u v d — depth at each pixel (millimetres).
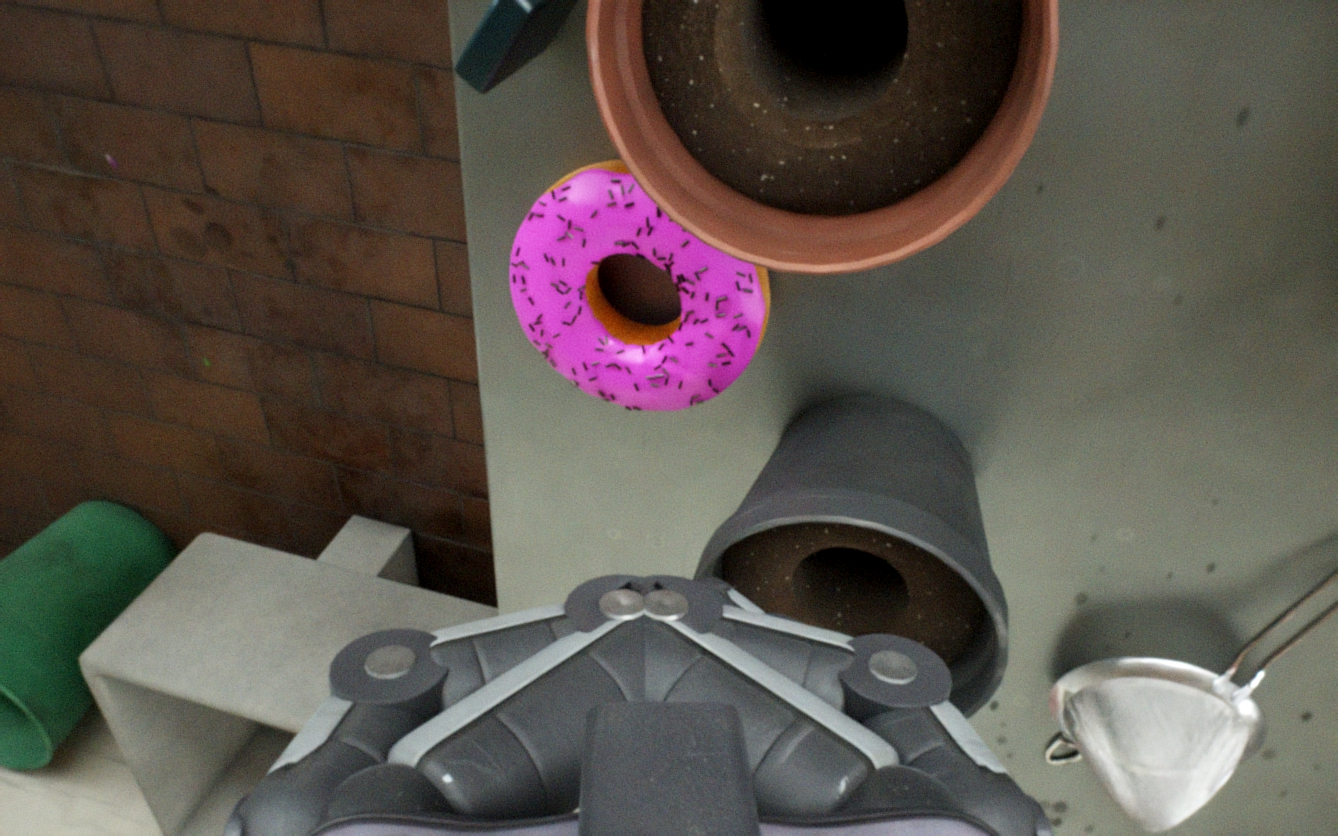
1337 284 330
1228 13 294
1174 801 442
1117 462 394
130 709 1582
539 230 368
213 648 1498
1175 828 510
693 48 266
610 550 507
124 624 1525
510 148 388
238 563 1639
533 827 100
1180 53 304
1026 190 341
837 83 295
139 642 1500
